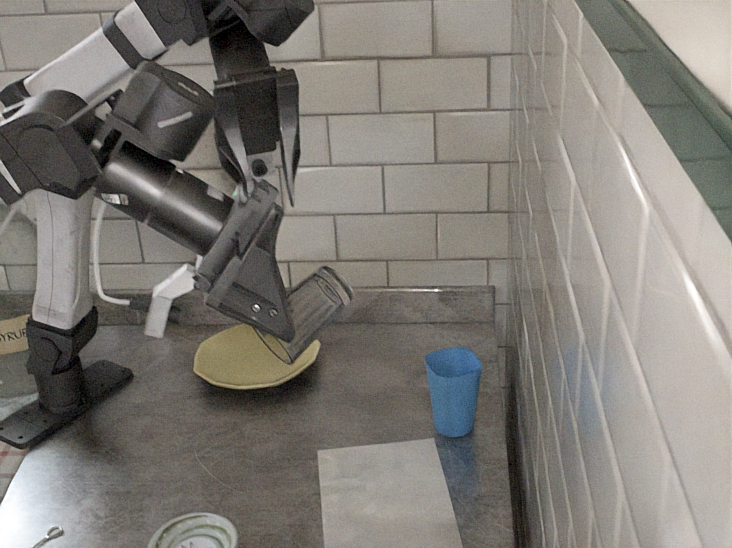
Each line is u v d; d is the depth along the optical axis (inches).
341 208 54.33
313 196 54.12
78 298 46.49
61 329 46.57
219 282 29.88
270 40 37.52
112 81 40.24
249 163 39.79
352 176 53.38
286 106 35.60
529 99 38.19
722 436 11.26
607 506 19.79
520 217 43.73
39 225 44.46
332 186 53.75
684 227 13.12
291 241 55.54
